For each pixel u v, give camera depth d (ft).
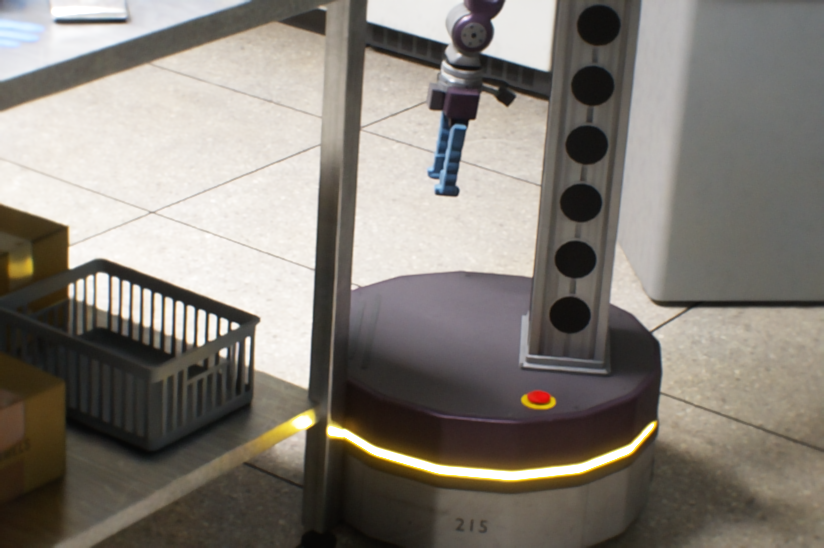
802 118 13.462
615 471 10.914
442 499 10.706
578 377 10.990
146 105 16.559
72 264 13.921
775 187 13.620
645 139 13.946
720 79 13.292
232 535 11.108
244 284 13.805
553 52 10.581
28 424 9.660
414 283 11.881
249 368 10.658
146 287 10.903
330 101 10.146
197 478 10.085
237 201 14.998
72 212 14.662
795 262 13.841
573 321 10.948
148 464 10.083
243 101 16.761
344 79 10.062
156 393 10.680
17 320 10.424
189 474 10.031
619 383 10.957
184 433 10.309
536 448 10.616
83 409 10.490
